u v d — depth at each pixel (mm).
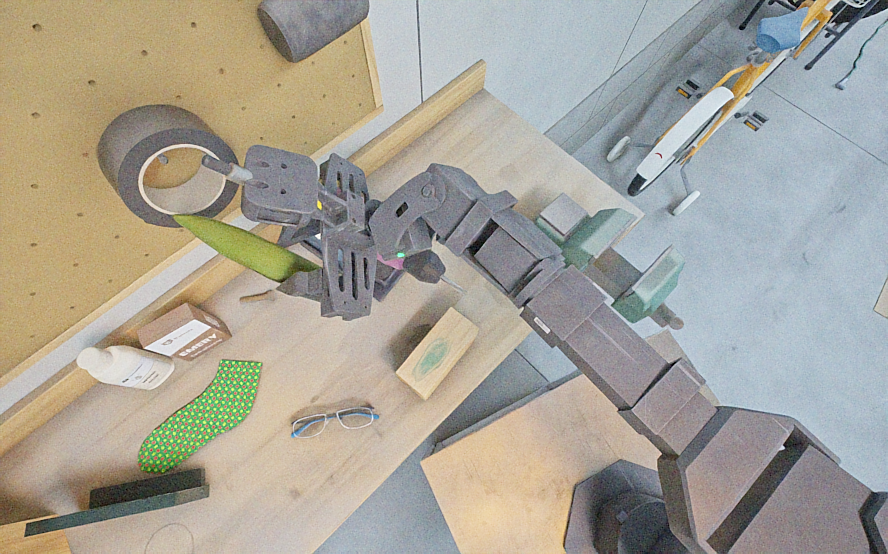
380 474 601
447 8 639
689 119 1342
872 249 1683
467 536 591
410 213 299
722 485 234
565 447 633
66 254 451
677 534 246
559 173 781
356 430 621
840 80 1973
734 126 1889
